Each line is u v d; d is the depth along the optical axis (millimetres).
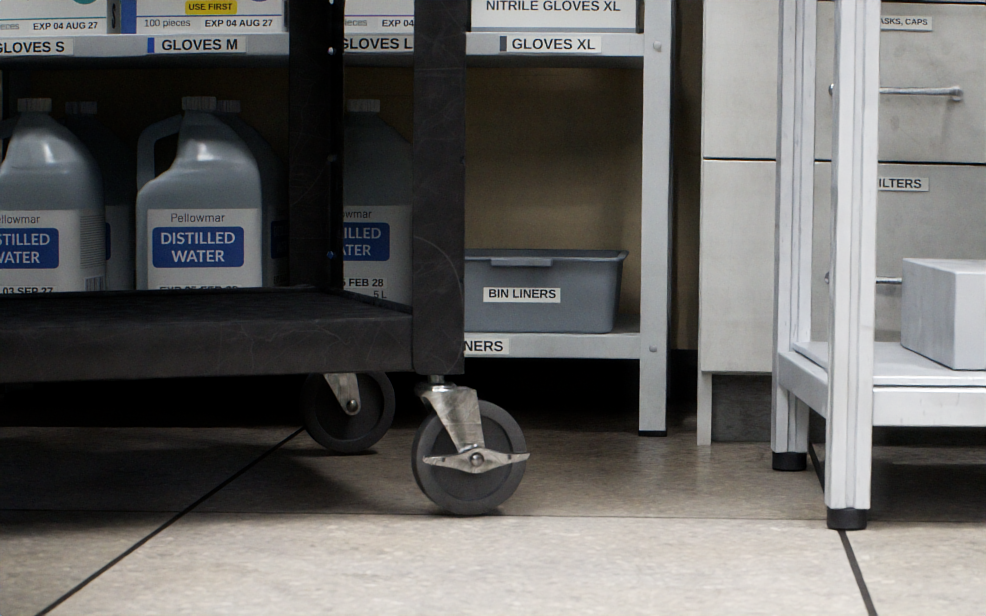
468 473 2393
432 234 2314
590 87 3497
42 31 3025
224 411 3333
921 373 2385
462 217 2324
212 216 3076
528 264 3066
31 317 2408
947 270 2446
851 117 2277
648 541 2266
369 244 3280
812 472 2776
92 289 3135
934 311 2514
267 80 3486
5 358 2175
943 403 2337
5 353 2174
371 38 3008
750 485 2659
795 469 2778
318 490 2569
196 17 3018
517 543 2242
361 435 2870
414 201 2302
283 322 2276
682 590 2016
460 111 2304
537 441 3030
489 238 3532
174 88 3485
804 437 2772
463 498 2395
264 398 3513
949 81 2920
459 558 2154
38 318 2394
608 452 2930
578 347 3083
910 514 2464
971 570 2137
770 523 2388
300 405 2835
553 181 3520
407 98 3494
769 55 2911
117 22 3072
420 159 2297
